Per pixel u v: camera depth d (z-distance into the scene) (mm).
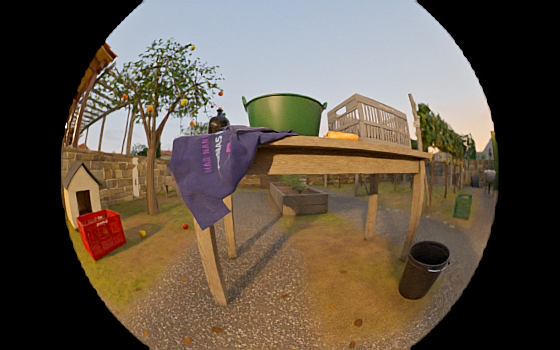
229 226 939
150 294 346
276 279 727
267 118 563
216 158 421
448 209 1191
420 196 622
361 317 342
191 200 412
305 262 908
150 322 164
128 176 1996
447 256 267
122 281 286
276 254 1033
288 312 460
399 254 748
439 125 1635
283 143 457
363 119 625
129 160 2029
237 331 321
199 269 731
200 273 692
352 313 386
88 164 782
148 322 155
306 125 577
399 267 605
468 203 635
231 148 385
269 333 329
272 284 679
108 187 1341
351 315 375
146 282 416
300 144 465
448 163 1784
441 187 3150
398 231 1130
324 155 538
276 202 2731
